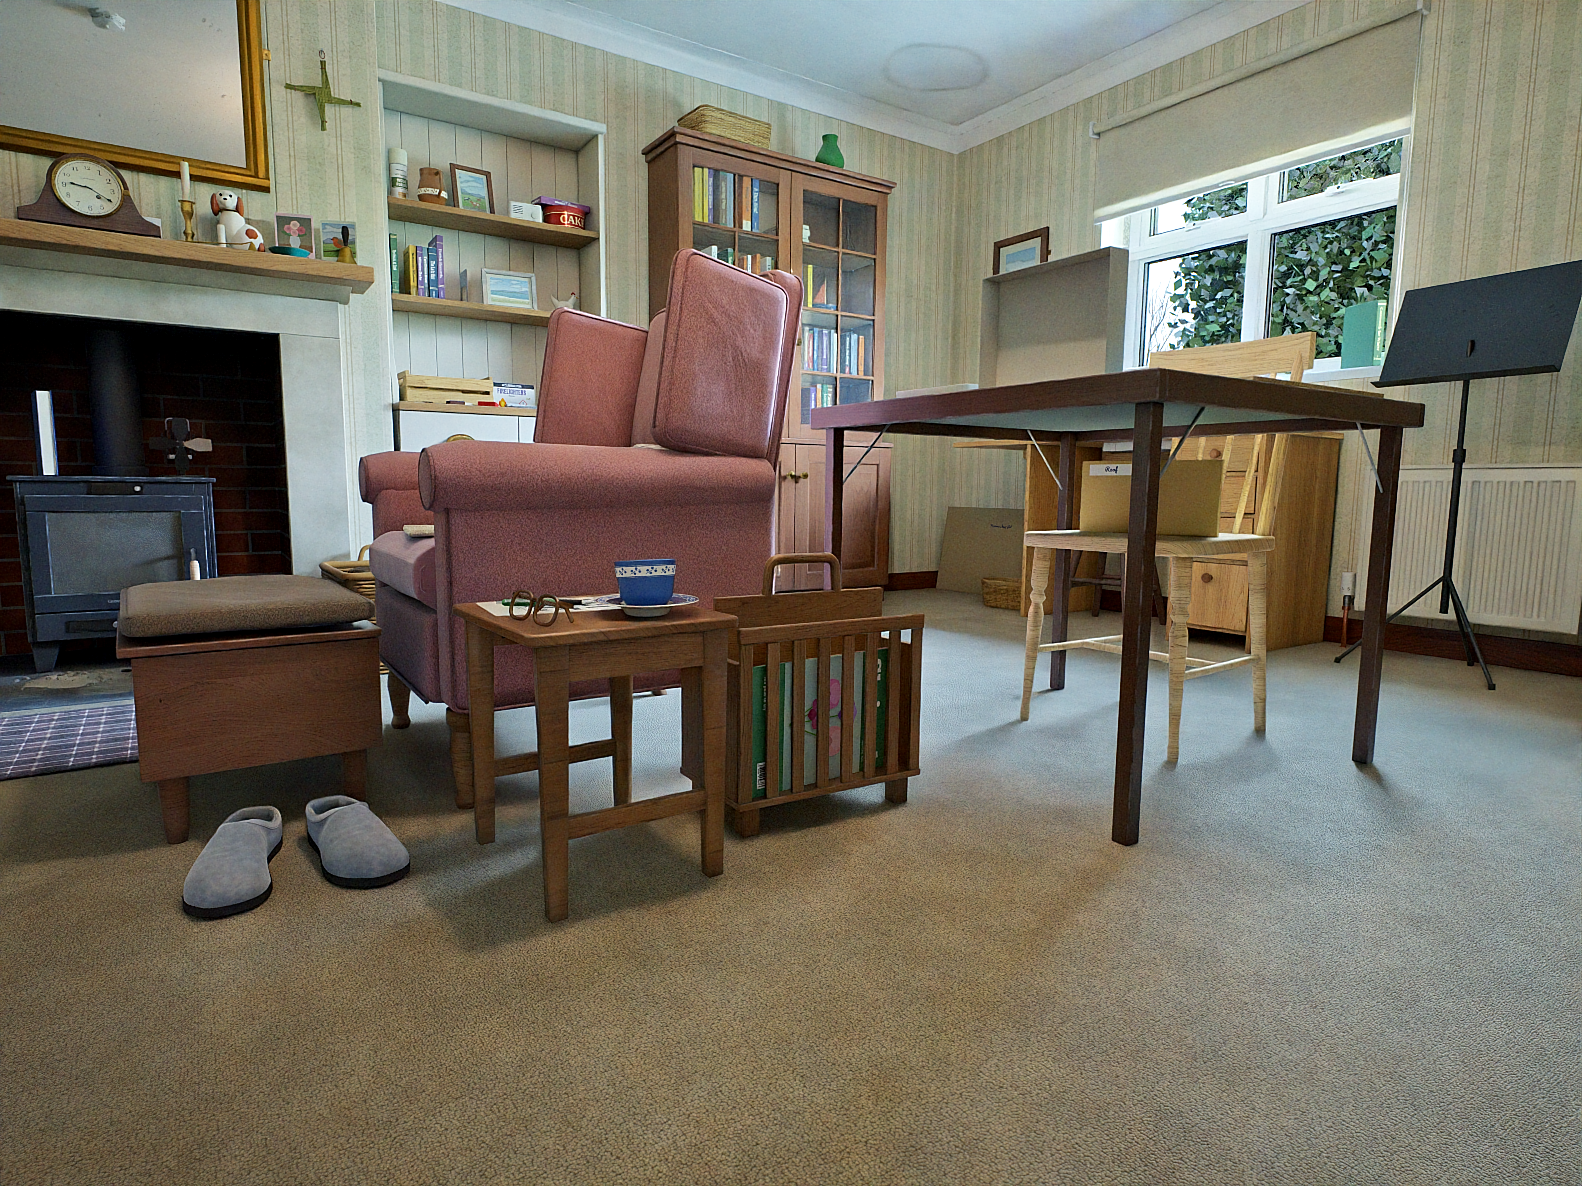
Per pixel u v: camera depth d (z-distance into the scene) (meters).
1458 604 2.654
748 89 3.989
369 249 2.872
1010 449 4.264
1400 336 2.835
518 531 1.458
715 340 1.617
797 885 1.231
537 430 2.141
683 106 3.835
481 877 1.246
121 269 2.475
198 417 2.986
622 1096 0.802
